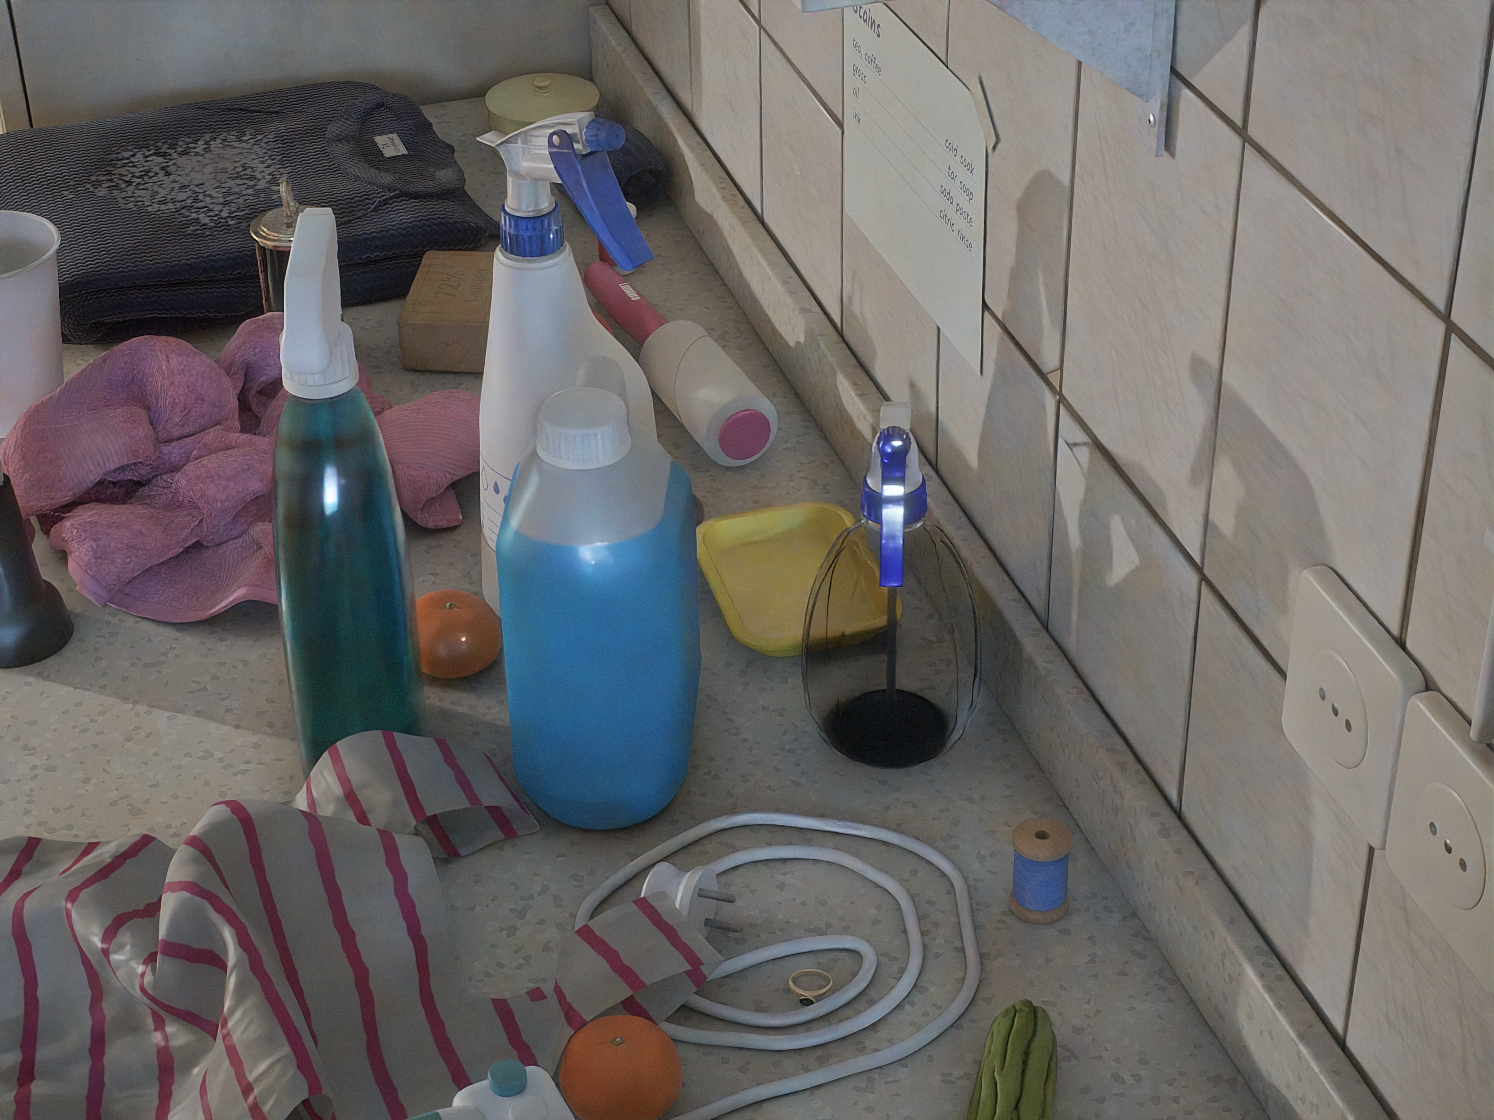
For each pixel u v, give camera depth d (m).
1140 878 1.254
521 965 1.250
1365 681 1.012
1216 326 1.107
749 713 1.404
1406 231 0.943
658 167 1.842
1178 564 1.190
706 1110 1.164
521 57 2.037
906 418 1.258
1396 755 1.002
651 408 1.427
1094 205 1.208
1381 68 0.939
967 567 1.412
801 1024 1.214
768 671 1.433
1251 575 1.119
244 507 1.525
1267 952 1.160
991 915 1.272
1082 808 1.312
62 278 1.700
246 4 1.950
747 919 1.273
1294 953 1.150
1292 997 1.138
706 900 1.257
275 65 1.982
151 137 1.872
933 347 1.457
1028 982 1.234
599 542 1.229
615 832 1.327
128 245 1.730
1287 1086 1.135
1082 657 1.327
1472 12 0.876
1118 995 1.226
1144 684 1.255
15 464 1.516
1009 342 1.343
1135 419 1.207
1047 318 1.289
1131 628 1.258
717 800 1.346
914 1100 1.175
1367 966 1.083
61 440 1.524
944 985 1.233
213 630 1.474
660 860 1.309
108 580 1.479
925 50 1.378
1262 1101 1.164
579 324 1.400
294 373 1.209
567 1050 1.164
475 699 1.418
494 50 2.027
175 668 1.445
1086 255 1.228
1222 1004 1.187
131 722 1.407
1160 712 1.243
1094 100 1.187
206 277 1.724
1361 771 1.029
